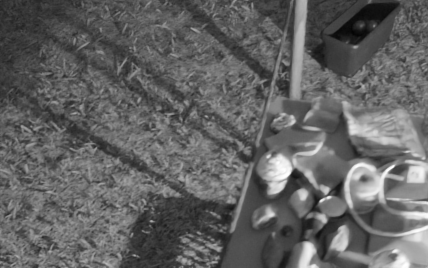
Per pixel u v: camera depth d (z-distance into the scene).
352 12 3.167
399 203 1.554
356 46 2.859
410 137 1.732
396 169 1.562
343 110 1.803
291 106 1.865
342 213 1.510
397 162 1.567
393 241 1.391
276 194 1.561
